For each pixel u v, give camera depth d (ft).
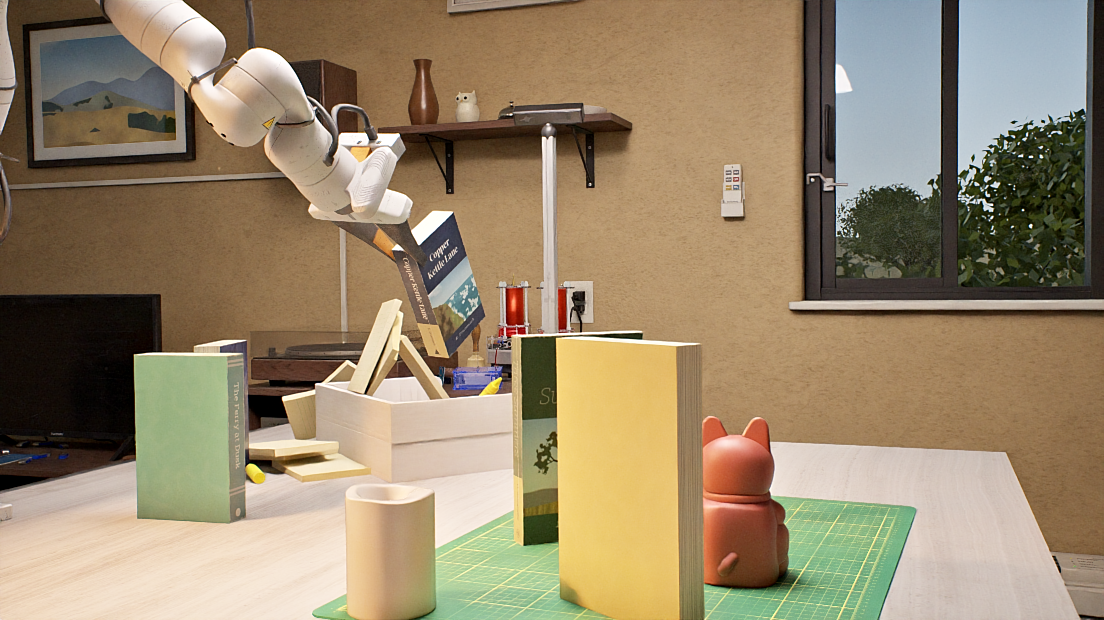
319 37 10.157
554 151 6.018
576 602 2.957
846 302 8.489
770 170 8.751
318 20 10.155
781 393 8.779
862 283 8.823
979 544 3.596
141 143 10.852
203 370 4.034
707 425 3.216
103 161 10.999
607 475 2.837
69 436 10.298
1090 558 7.923
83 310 10.190
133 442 10.039
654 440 2.689
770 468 3.139
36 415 10.423
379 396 5.831
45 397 10.379
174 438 4.080
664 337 9.101
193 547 3.682
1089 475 8.029
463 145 9.684
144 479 4.124
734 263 8.876
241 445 4.095
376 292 10.039
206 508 4.049
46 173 11.329
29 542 3.803
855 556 3.428
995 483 4.609
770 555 3.097
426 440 4.836
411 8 9.817
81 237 11.202
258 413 8.907
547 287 6.017
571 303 9.361
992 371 8.230
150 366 4.100
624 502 2.786
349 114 9.712
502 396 5.031
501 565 3.363
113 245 11.066
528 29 9.433
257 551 3.611
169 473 4.091
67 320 10.259
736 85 8.824
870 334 8.525
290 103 3.681
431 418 4.841
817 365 8.673
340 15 10.072
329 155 3.881
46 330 10.349
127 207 10.989
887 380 8.492
